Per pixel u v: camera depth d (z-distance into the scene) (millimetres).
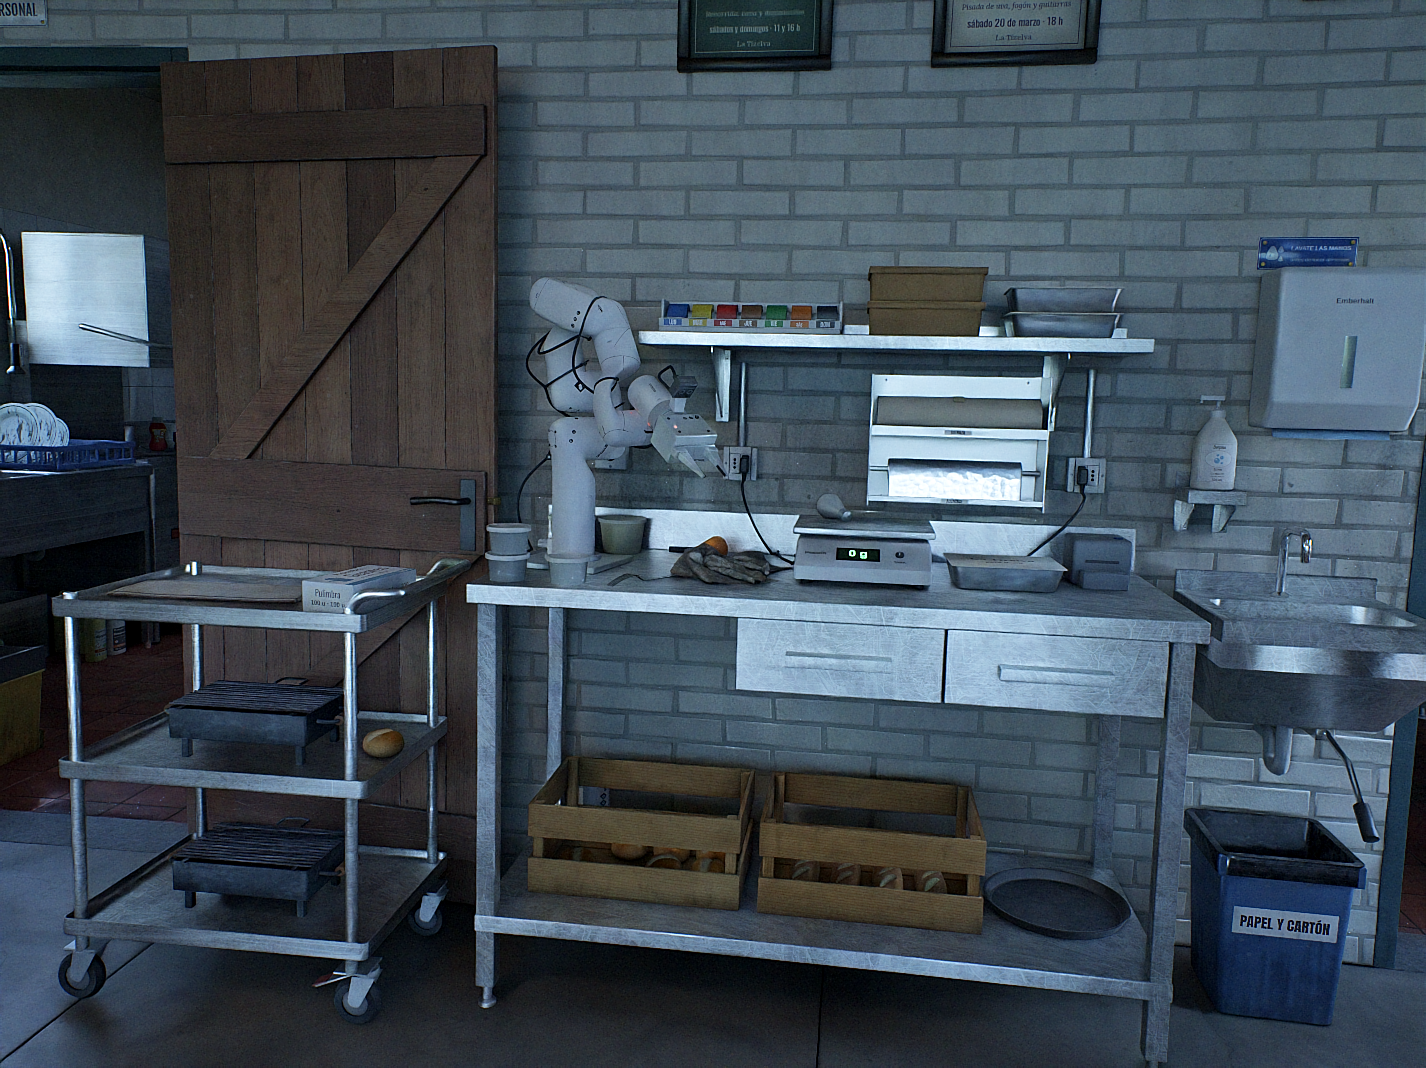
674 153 2631
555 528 2431
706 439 2146
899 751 2722
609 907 2350
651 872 2360
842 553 2298
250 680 2867
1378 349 2340
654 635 2779
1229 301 2492
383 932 2278
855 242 2593
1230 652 2234
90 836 3148
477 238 2554
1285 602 2455
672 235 2652
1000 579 2256
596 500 2758
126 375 6092
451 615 2682
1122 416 2554
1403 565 2507
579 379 2317
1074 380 2560
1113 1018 2357
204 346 2793
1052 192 2519
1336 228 2444
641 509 2721
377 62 2575
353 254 2648
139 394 6205
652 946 2255
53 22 2814
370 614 2144
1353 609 2434
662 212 2650
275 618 2144
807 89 2568
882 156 2565
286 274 2705
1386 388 2347
